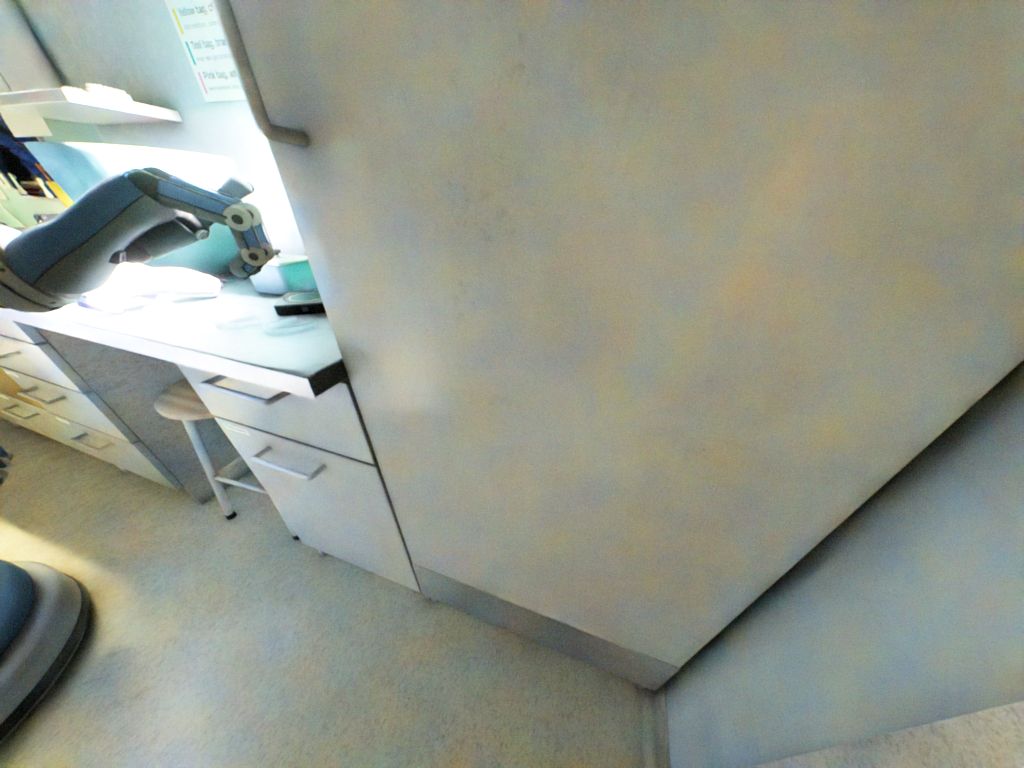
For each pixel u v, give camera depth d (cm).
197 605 80.5
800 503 28.0
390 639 75.7
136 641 73.7
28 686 62.4
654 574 41.0
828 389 22.2
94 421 86.3
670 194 19.1
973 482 21.0
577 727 64.1
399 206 25.1
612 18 16.0
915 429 21.8
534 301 25.8
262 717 63.8
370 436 45.0
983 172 14.9
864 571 27.1
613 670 63.0
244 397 43.5
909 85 14.2
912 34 13.5
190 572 87.3
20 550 90.9
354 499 58.7
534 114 19.2
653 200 19.6
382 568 75.2
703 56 15.7
